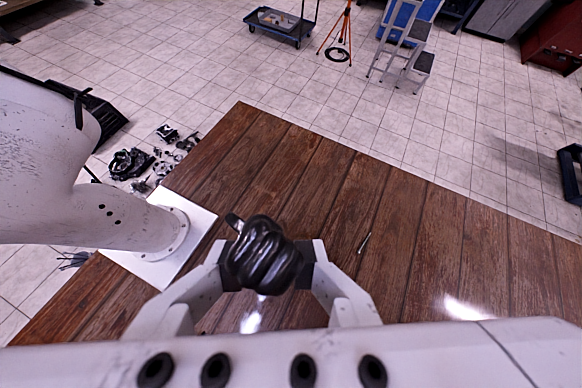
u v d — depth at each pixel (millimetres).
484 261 448
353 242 448
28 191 173
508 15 2347
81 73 1832
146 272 385
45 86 186
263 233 56
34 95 183
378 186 519
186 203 453
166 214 383
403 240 458
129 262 391
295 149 556
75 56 1933
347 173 531
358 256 435
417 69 1823
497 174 1615
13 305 1025
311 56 2189
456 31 2585
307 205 482
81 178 1365
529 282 434
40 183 181
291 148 557
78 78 1800
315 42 2321
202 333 356
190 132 1605
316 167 533
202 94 1811
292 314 378
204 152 532
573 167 1638
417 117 1858
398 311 392
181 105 1732
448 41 2531
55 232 203
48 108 190
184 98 1773
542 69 2376
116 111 1495
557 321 53
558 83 2264
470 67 2295
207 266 73
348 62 2183
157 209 360
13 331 978
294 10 2636
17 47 1940
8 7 1863
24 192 171
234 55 2106
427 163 1620
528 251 465
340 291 67
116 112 1498
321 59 2176
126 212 278
